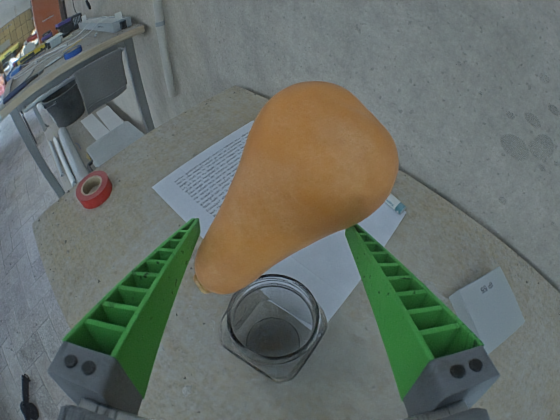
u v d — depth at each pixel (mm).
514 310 247
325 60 400
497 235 362
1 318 757
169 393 215
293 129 94
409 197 384
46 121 1812
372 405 218
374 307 98
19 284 908
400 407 214
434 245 335
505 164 293
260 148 102
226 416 207
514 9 157
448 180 383
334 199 98
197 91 706
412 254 326
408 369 64
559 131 201
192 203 356
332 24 346
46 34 826
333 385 232
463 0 199
